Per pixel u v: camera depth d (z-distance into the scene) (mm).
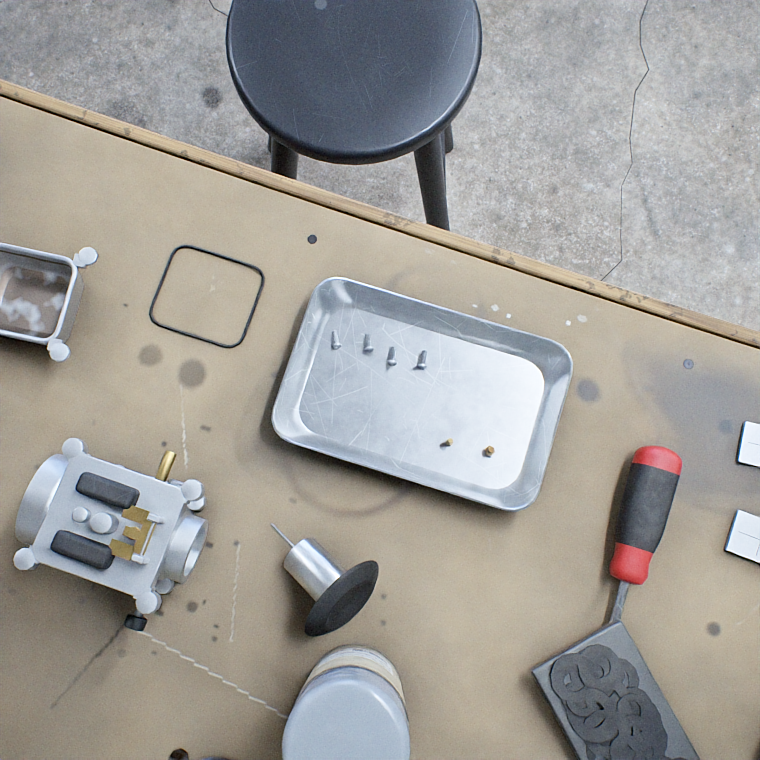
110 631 676
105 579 597
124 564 598
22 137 750
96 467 610
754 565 682
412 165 1703
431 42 1073
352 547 686
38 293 722
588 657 648
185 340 717
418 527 688
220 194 740
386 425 701
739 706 663
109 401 708
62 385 711
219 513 691
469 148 1709
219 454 700
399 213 1686
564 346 714
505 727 661
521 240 1674
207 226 735
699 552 684
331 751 469
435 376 708
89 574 597
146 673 670
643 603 677
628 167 1699
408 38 1075
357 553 685
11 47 1752
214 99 1731
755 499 690
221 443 701
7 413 707
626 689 646
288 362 688
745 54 1738
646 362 711
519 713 663
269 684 668
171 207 738
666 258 1665
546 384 705
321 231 733
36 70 1743
